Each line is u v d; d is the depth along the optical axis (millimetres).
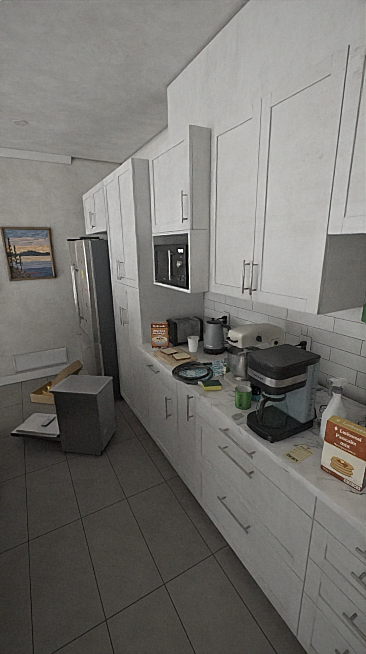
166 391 2048
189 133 1570
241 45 1366
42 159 3353
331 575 996
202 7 1325
